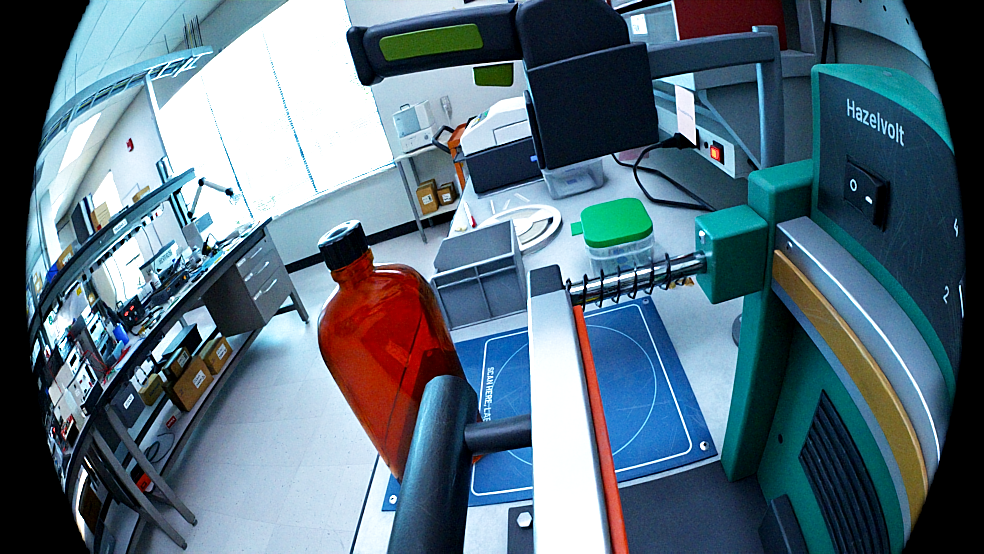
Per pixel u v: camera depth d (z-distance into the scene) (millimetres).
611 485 87
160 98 3060
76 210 1455
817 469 134
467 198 940
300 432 1808
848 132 92
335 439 1705
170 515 1431
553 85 208
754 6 310
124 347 1363
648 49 219
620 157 862
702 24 330
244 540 1284
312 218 3702
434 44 221
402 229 3714
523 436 114
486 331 482
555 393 111
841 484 110
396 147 3350
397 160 3013
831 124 101
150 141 3290
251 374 2449
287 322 2968
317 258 3910
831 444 122
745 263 146
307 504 1410
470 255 567
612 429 309
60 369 832
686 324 379
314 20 2817
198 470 1716
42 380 842
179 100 3095
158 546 1233
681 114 374
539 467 92
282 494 1480
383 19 2837
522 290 476
